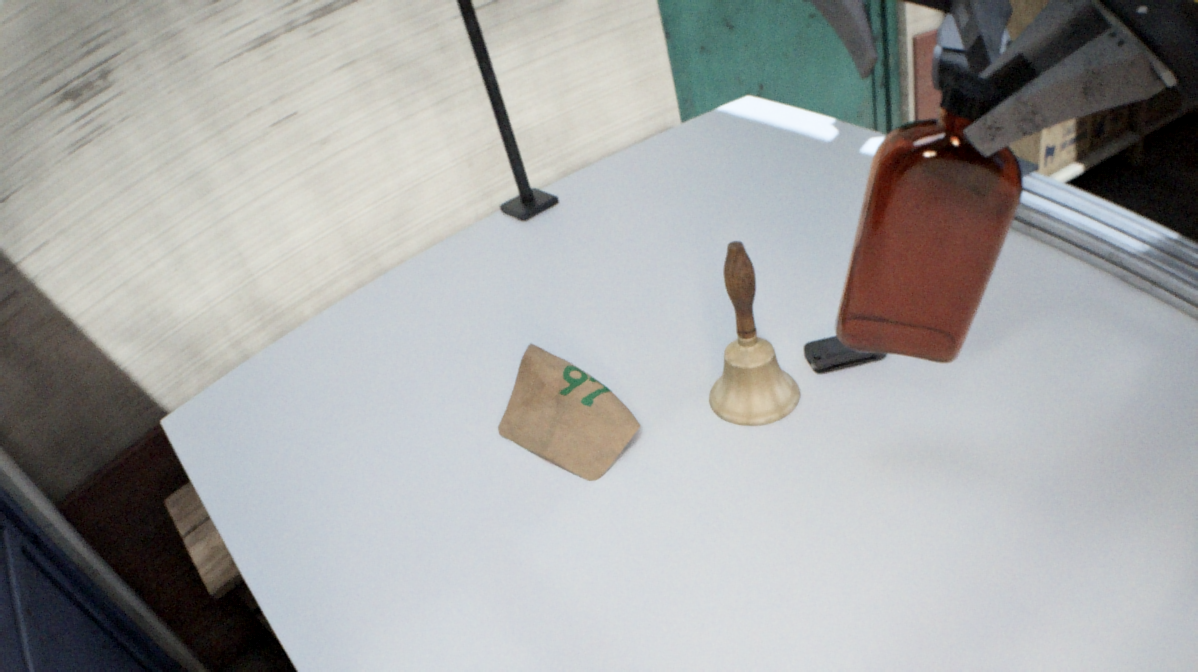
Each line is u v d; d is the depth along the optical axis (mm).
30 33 778
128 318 1169
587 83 1368
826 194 913
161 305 1192
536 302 891
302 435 852
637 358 795
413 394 844
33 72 820
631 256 907
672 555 652
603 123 1450
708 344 786
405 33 1117
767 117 1074
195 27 922
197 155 1065
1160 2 262
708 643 602
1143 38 281
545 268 930
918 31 1693
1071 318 714
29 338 1077
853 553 617
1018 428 650
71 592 1250
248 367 967
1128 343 681
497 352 852
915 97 1843
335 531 754
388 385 864
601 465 716
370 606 692
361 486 780
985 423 660
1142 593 543
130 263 1112
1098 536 577
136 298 1156
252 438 874
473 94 1264
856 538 624
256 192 1166
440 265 993
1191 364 652
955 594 579
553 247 956
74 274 1063
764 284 826
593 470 716
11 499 1145
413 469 776
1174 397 635
